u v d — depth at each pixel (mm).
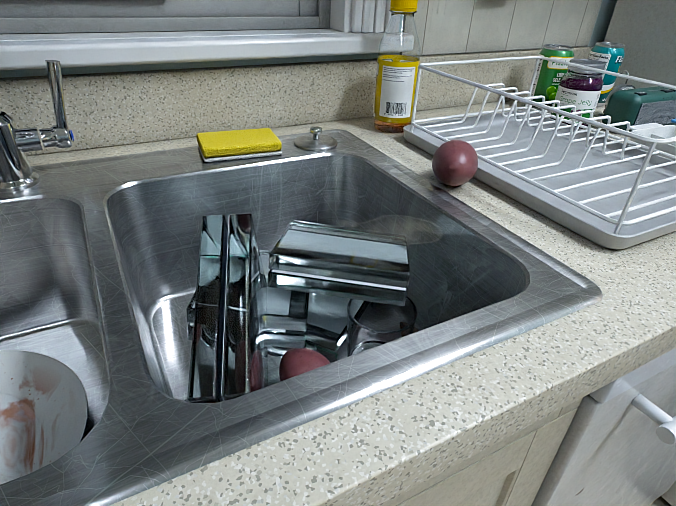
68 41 599
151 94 676
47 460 438
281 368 511
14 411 491
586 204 580
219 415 295
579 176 658
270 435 286
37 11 633
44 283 584
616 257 484
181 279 672
